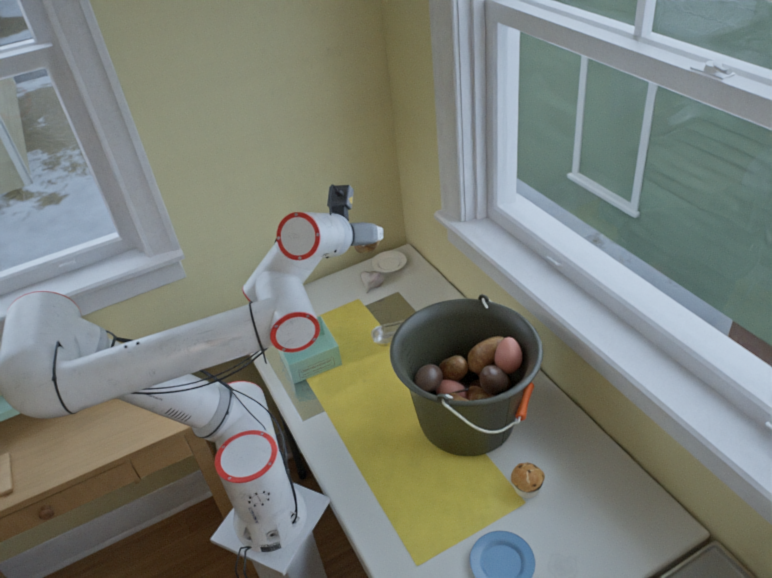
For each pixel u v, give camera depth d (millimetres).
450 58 1456
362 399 1611
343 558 2079
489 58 1447
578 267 1450
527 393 1440
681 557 1243
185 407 1217
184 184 1681
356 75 1752
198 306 1895
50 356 983
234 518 1294
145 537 2207
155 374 982
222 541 1308
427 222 1937
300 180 1838
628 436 1403
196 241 1783
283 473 1239
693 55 1025
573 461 1415
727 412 1160
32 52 1419
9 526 1486
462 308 1504
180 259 1737
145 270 1705
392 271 1980
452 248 1849
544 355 1602
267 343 1024
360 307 1885
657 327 1284
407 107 1769
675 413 1170
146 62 1485
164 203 1682
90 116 1479
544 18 1240
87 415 1649
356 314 1862
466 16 1393
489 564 1250
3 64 1405
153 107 1544
